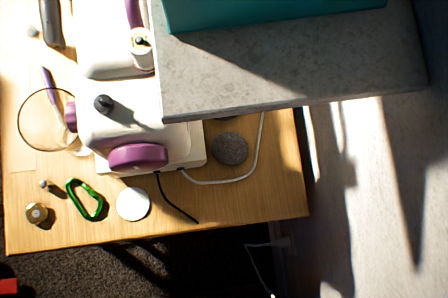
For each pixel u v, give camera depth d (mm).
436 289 386
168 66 350
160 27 355
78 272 1490
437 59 337
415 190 402
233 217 766
